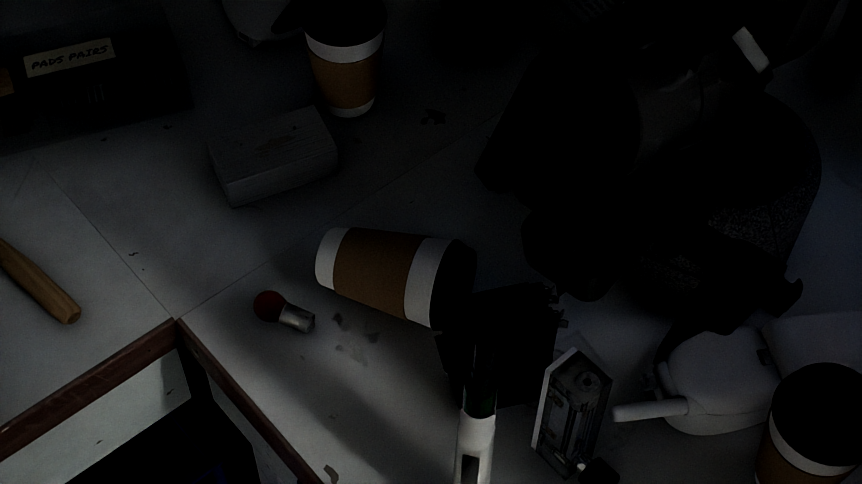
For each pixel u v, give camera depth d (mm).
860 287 885
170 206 914
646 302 872
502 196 928
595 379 712
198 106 976
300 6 1022
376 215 914
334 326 853
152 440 1482
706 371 788
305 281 876
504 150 793
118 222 904
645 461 796
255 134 920
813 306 874
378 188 930
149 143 951
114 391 881
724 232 773
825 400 706
